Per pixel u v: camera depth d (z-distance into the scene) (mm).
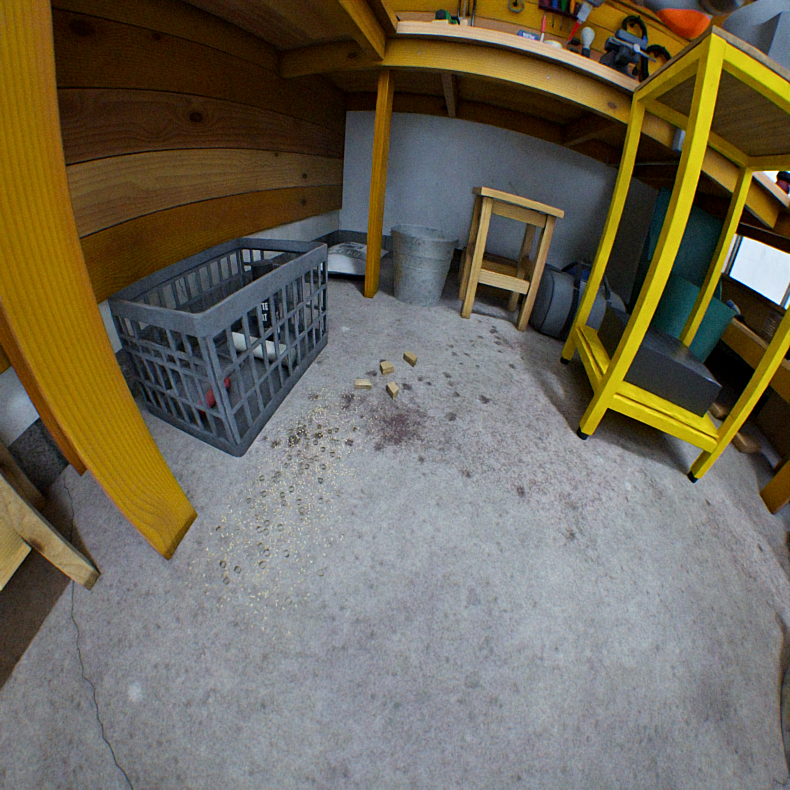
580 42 742
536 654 285
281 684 244
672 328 764
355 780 172
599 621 307
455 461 551
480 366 831
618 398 539
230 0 329
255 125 706
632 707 197
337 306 1050
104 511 341
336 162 1332
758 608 221
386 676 270
